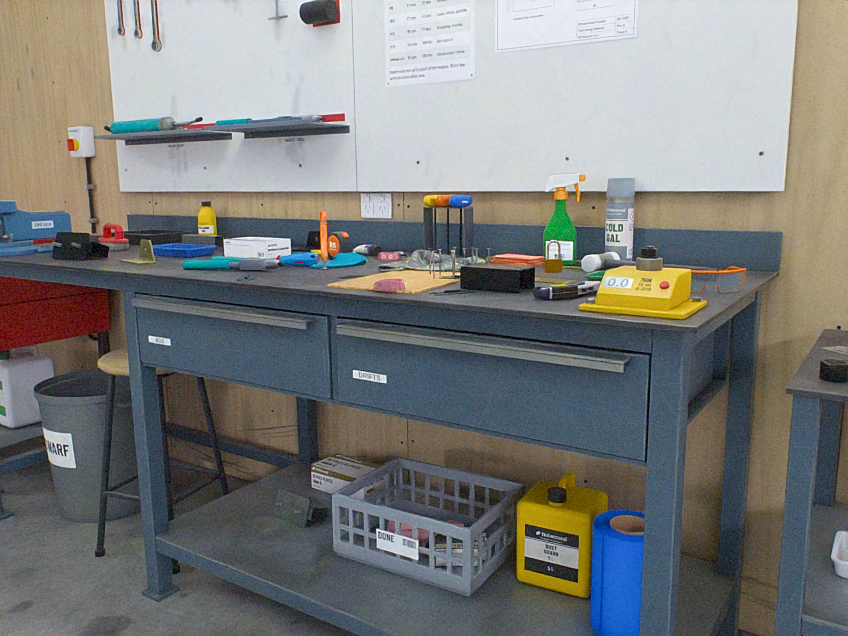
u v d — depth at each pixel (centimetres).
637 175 180.0
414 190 216.5
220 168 259.9
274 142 243.9
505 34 193.0
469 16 197.9
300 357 160.3
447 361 139.2
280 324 157.3
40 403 246.3
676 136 173.6
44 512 259.6
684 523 191.0
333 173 232.2
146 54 272.0
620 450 122.8
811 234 164.6
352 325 147.2
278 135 242.2
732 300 130.0
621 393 121.2
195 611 198.8
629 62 176.9
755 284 148.6
